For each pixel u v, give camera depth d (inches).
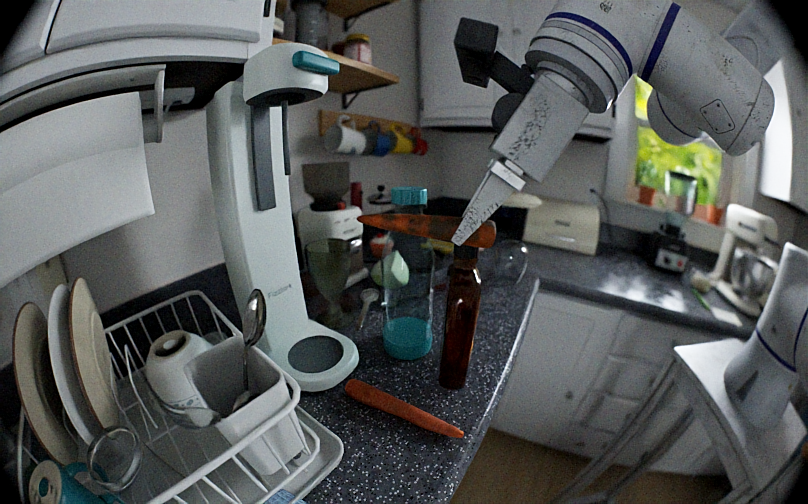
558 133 6.89
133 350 13.92
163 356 9.83
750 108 2.14
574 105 6.34
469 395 13.64
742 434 4.27
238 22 7.58
